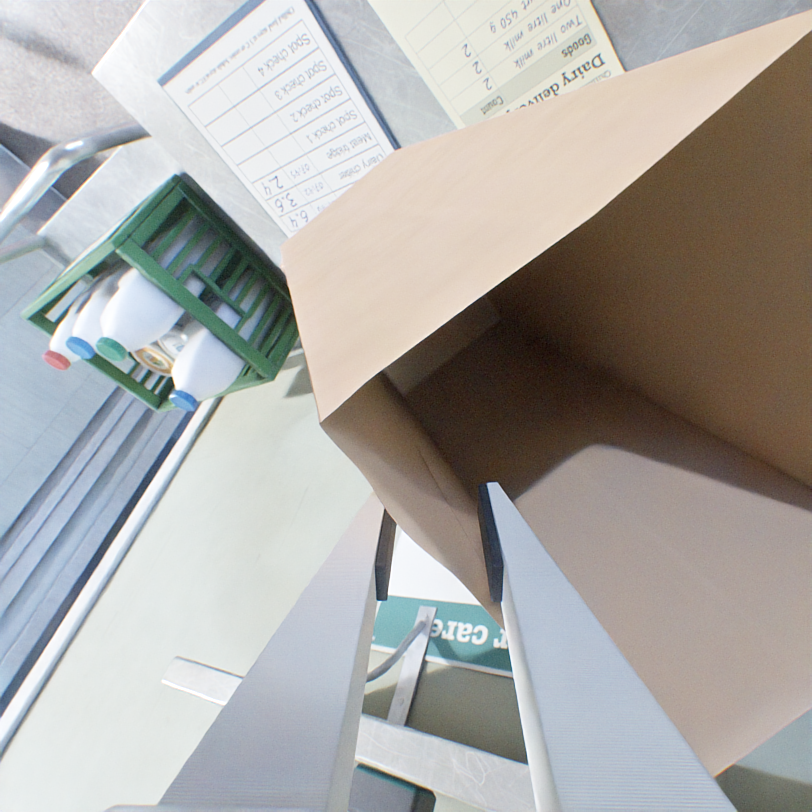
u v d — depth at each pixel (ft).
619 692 0.212
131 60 1.850
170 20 1.697
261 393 4.137
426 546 0.310
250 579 2.764
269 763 0.185
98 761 2.590
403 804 1.213
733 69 0.288
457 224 0.420
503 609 0.309
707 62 0.319
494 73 1.539
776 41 0.276
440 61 1.555
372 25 1.537
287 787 0.177
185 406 2.676
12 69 5.523
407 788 1.232
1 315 6.155
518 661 0.254
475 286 0.287
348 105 1.734
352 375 0.290
